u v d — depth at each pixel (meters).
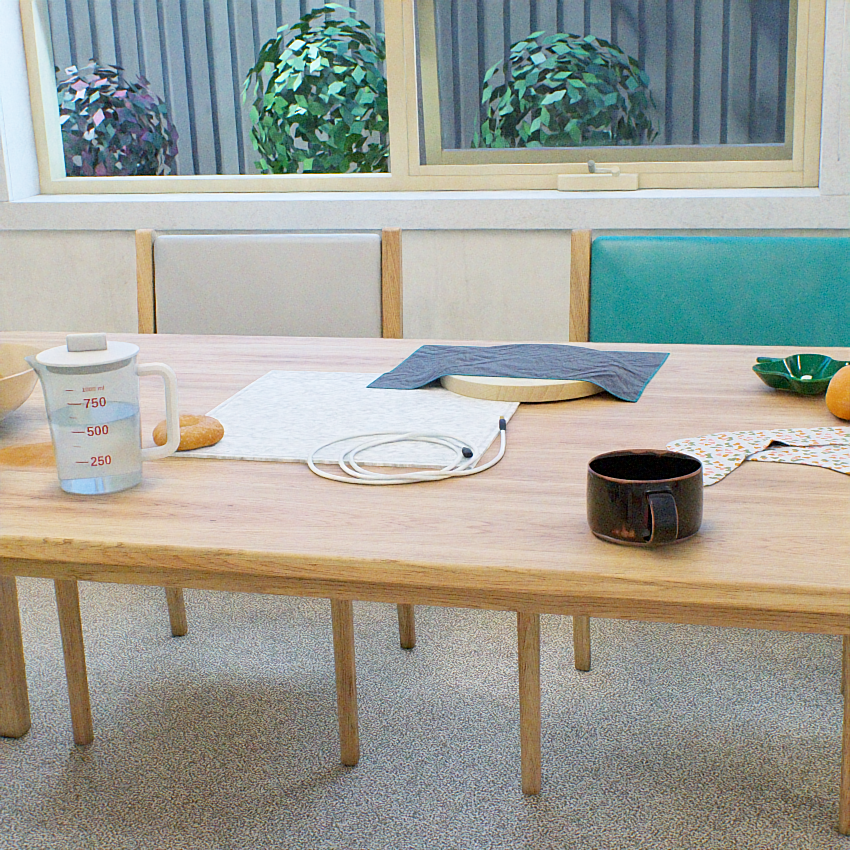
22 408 1.902
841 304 2.392
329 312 2.677
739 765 2.375
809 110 2.805
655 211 2.803
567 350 1.994
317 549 1.335
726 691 2.639
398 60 2.994
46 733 2.582
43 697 2.725
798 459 1.542
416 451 1.621
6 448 1.713
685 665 2.753
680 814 2.236
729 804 2.259
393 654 2.853
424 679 2.737
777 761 2.383
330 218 2.986
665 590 1.238
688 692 2.641
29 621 3.089
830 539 1.309
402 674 2.762
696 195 2.790
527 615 2.212
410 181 3.061
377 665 2.806
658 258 2.472
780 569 1.242
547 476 1.526
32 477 1.595
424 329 3.019
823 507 1.395
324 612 3.075
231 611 3.100
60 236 3.186
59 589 2.442
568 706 2.605
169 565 1.365
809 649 2.801
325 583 1.390
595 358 1.936
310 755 2.465
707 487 1.469
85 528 1.419
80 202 3.129
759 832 2.177
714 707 2.580
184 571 1.429
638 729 2.510
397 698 2.663
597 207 2.831
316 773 2.404
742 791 2.295
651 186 2.928
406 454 1.611
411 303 3.010
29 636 3.011
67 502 1.502
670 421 1.717
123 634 3.002
